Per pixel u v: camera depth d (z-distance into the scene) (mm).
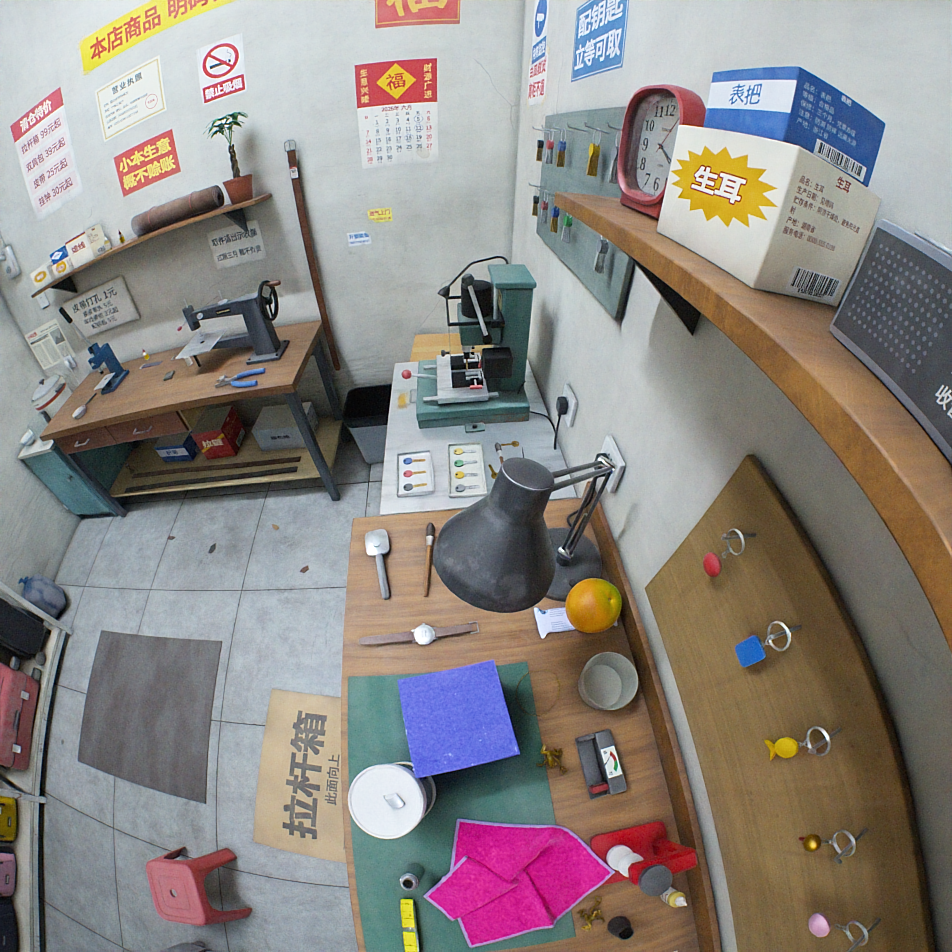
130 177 815
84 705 946
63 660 1046
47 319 1068
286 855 803
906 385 106
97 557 1465
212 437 1650
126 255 1059
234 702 1148
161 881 474
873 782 149
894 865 88
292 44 668
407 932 302
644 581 623
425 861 399
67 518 1489
